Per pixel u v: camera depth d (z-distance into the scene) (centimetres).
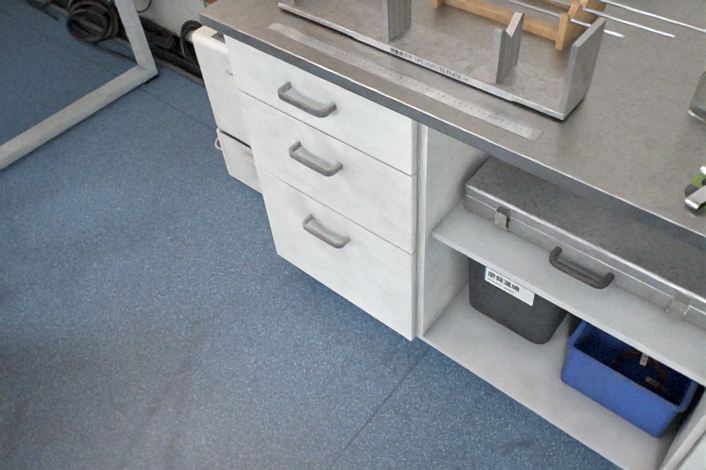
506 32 87.3
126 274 178.0
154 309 169.3
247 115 132.7
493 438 140.5
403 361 154.7
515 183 119.7
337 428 144.1
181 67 243.0
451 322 148.9
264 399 149.9
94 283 176.5
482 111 90.3
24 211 197.4
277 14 111.9
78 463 142.0
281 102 121.0
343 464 138.5
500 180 120.4
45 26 273.6
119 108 230.7
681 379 135.6
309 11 109.3
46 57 256.8
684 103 89.2
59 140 220.2
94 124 225.2
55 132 219.0
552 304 129.0
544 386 136.7
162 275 177.0
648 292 106.6
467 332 146.8
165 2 237.5
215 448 142.5
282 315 165.8
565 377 135.0
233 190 198.5
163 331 164.5
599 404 133.3
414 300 137.0
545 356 141.6
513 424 142.4
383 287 140.2
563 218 113.1
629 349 141.1
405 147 104.8
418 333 147.2
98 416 149.4
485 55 97.4
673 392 133.7
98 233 189.3
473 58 97.0
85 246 186.0
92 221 192.8
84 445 144.8
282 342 160.2
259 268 176.8
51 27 272.8
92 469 140.9
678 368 100.8
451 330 147.4
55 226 192.2
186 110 227.7
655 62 96.1
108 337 164.2
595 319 106.9
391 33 101.0
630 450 126.4
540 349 142.8
